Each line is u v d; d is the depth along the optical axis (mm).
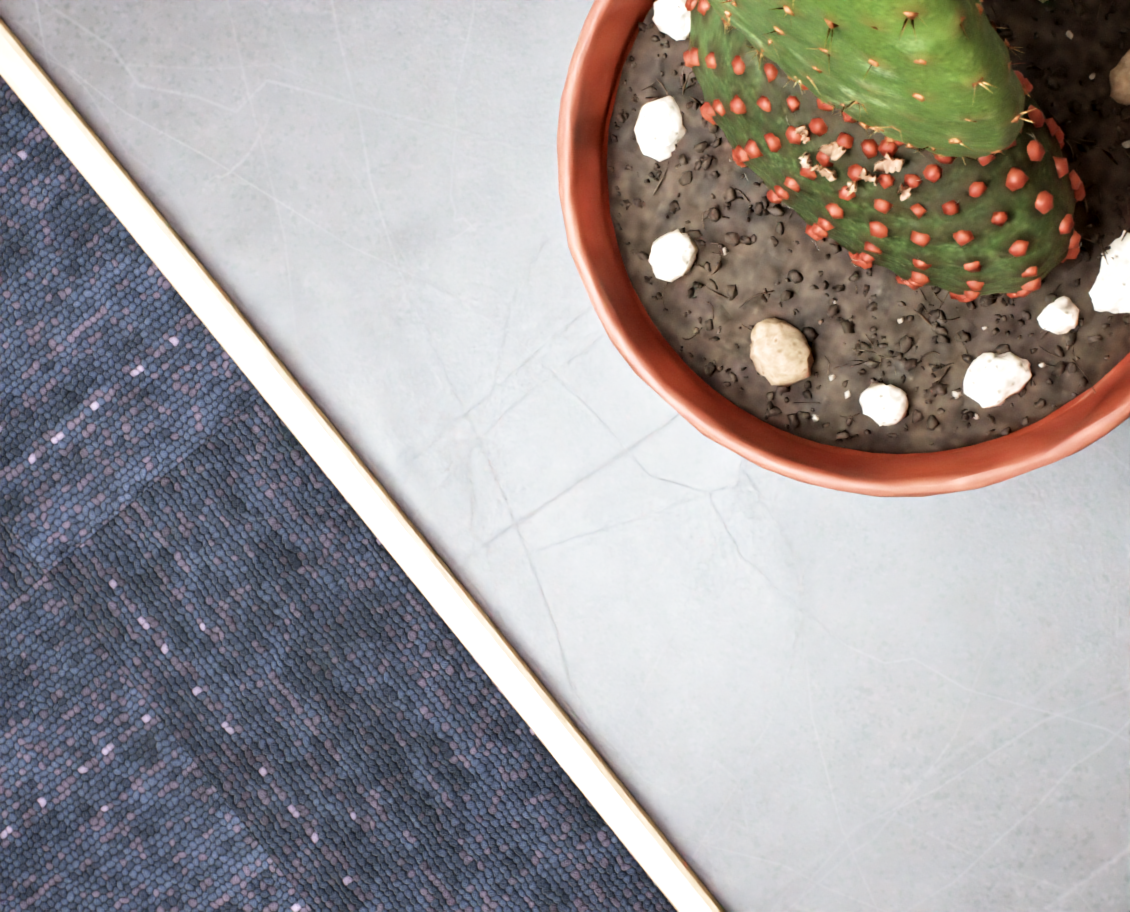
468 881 1197
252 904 1213
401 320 277
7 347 1222
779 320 217
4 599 1227
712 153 218
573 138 214
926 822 270
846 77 140
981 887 269
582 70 214
